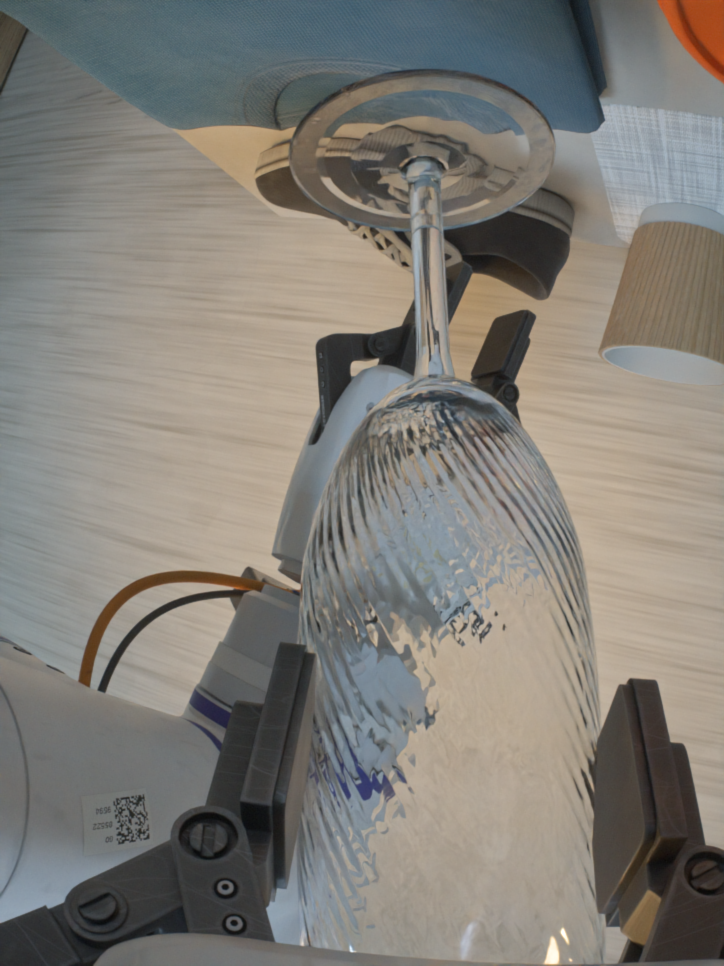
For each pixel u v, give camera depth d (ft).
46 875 0.714
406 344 1.302
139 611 2.634
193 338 2.653
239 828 0.402
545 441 2.246
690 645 2.067
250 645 1.166
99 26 1.202
